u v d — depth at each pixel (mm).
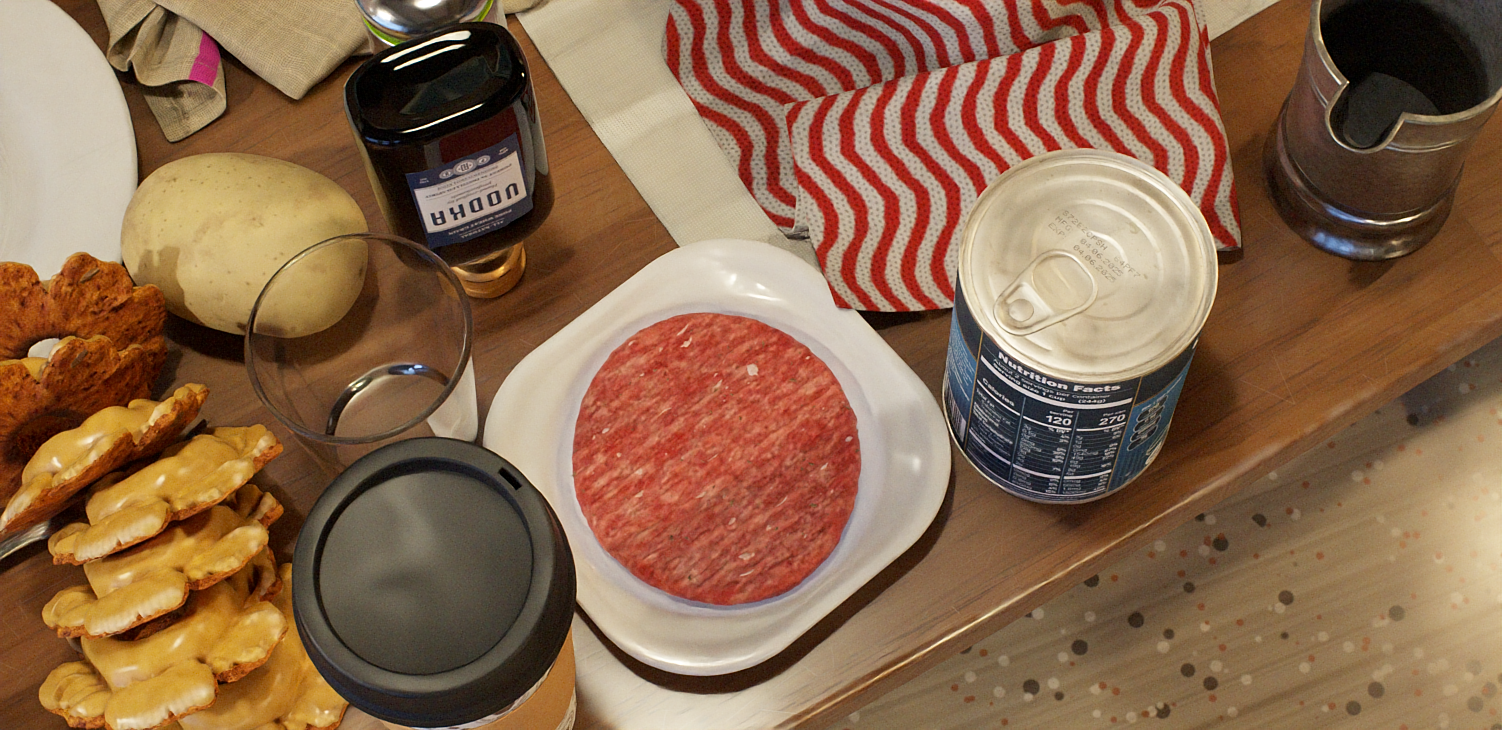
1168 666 1594
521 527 693
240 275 839
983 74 891
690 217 903
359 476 695
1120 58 894
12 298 809
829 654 828
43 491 776
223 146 924
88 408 820
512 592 685
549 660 692
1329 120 791
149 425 788
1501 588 1609
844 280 872
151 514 764
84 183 898
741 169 910
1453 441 1658
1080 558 841
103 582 776
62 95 916
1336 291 883
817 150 895
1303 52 844
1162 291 763
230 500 824
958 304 780
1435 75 876
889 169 894
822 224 886
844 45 919
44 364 795
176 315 892
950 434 862
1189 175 895
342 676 673
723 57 929
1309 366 870
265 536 778
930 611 833
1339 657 1592
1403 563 1620
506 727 724
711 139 918
